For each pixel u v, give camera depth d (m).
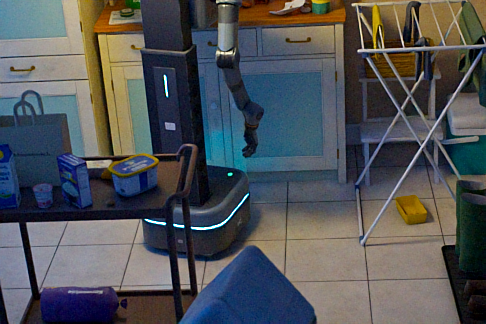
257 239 4.724
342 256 4.545
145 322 3.971
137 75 4.947
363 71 5.140
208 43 4.845
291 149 5.092
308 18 4.745
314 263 4.508
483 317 4.036
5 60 4.831
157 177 3.729
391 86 5.401
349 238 4.678
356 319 4.114
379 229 4.733
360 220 4.779
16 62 4.833
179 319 3.677
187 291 4.117
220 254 4.627
